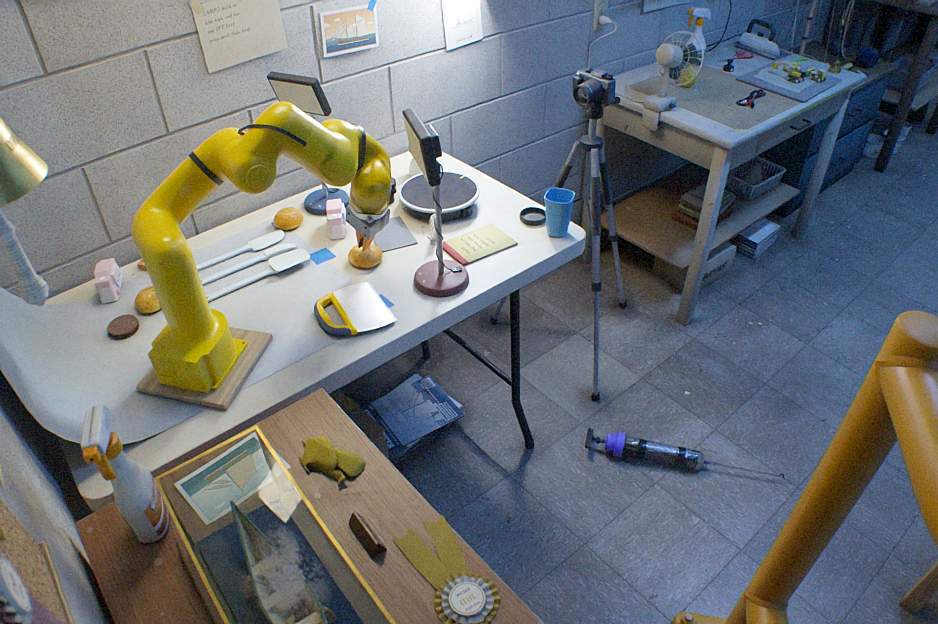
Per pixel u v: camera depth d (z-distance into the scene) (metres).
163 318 1.341
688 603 1.599
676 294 2.546
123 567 0.856
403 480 0.964
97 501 1.007
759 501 1.817
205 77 1.414
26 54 1.158
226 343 1.179
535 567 1.699
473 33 1.822
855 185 3.197
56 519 0.879
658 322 2.423
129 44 1.272
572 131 2.332
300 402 1.087
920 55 2.901
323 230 1.576
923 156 3.455
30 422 1.092
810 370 2.206
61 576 0.727
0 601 0.442
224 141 1.078
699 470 1.912
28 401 0.955
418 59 1.758
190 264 1.067
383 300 1.362
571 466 1.945
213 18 1.354
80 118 1.283
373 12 1.594
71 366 1.192
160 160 1.445
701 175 2.834
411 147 1.241
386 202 1.243
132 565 0.859
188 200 1.131
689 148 2.057
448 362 2.297
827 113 2.343
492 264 1.449
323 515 0.920
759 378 2.187
